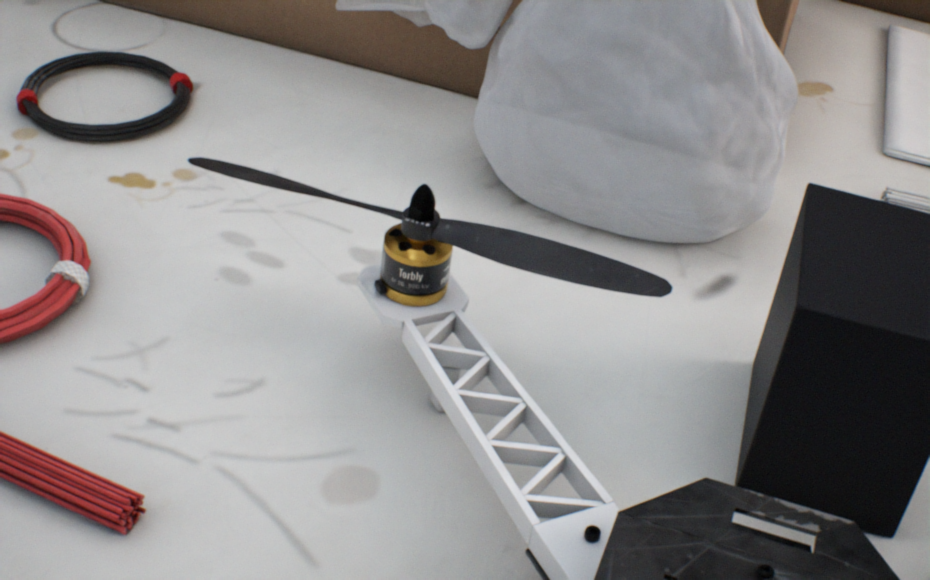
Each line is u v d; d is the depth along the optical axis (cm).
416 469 49.0
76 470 44.9
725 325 59.1
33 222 57.4
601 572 38.6
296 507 46.5
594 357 56.0
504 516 47.5
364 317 56.2
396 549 45.5
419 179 66.1
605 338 57.2
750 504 41.8
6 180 61.3
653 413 53.4
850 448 47.0
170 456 47.7
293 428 49.9
